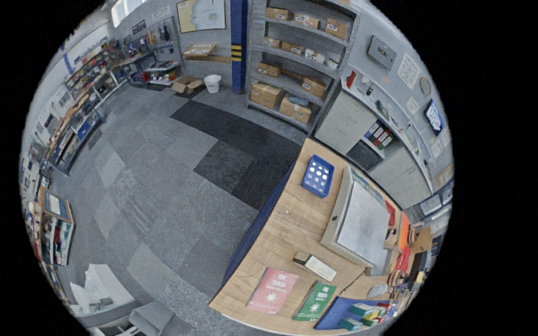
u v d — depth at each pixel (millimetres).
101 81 2307
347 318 157
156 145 1643
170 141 1662
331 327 162
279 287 282
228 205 1311
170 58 2045
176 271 1013
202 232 1197
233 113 1863
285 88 1297
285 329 205
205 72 2135
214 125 1761
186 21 1144
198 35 1405
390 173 1005
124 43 1630
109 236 1087
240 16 851
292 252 332
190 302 867
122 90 2722
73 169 1524
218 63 1841
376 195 332
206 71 2104
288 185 421
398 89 480
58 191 1254
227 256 1102
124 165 1520
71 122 1124
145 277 939
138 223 1200
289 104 1491
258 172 1460
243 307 260
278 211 387
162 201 1320
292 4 512
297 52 922
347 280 261
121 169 1493
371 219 268
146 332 369
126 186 1386
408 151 603
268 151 1576
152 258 1049
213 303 266
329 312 198
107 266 887
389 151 925
